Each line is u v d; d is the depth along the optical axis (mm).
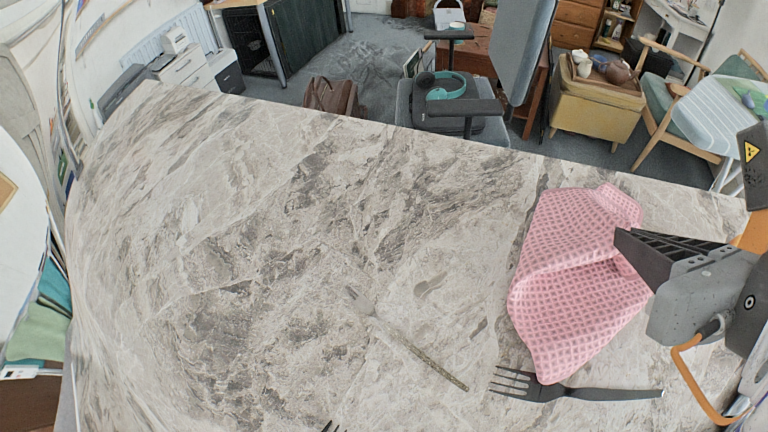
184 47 1189
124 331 129
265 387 170
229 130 407
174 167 341
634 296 227
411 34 2680
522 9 815
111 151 347
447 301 251
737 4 1220
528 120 1558
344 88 1496
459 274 272
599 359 204
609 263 265
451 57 1295
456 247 293
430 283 264
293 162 366
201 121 422
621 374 190
